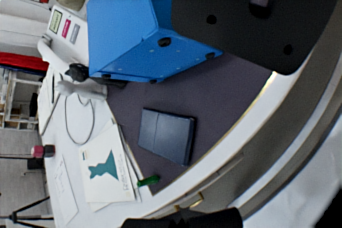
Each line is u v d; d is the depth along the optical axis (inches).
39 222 68.53
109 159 11.99
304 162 3.77
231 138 5.31
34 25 123.39
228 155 5.15
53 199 20.61
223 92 6.24
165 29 5.04
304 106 13.64
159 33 5.07
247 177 18.26
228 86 6.09
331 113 8.74
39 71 127.02
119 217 9.22
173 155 7.27
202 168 5.97
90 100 16.38
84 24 18.51
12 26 117.93
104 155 12.69
